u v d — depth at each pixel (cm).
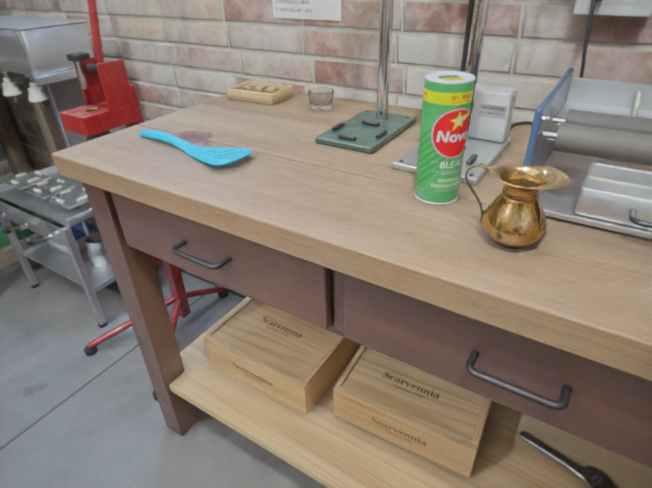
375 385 110.4
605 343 45.1
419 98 109.4
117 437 136.5
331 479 100.9
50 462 130.2
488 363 58.3
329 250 60.0
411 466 103.0
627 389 49.4
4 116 221.8
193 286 198.7
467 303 51.9
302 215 65.6
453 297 52.6
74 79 170.9
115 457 131.0
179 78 150.4
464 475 100.6
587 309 47.0
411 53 105.1
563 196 66.1
